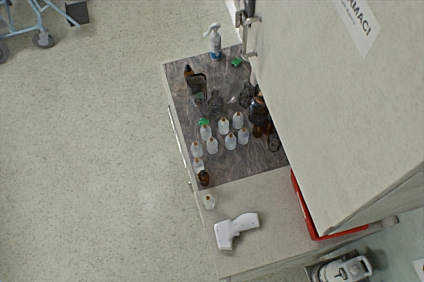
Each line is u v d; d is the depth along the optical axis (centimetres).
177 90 149.8
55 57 267.7
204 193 133.2
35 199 228.2
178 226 218.7
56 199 227.7
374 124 49.5
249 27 96.5
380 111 47.2
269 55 86.9
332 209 74.3
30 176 234.0
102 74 261.0
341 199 68.2
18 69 264.9
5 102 255.0
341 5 49.3
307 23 61.4
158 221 220.3
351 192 62.9
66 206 225.8
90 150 239.3
